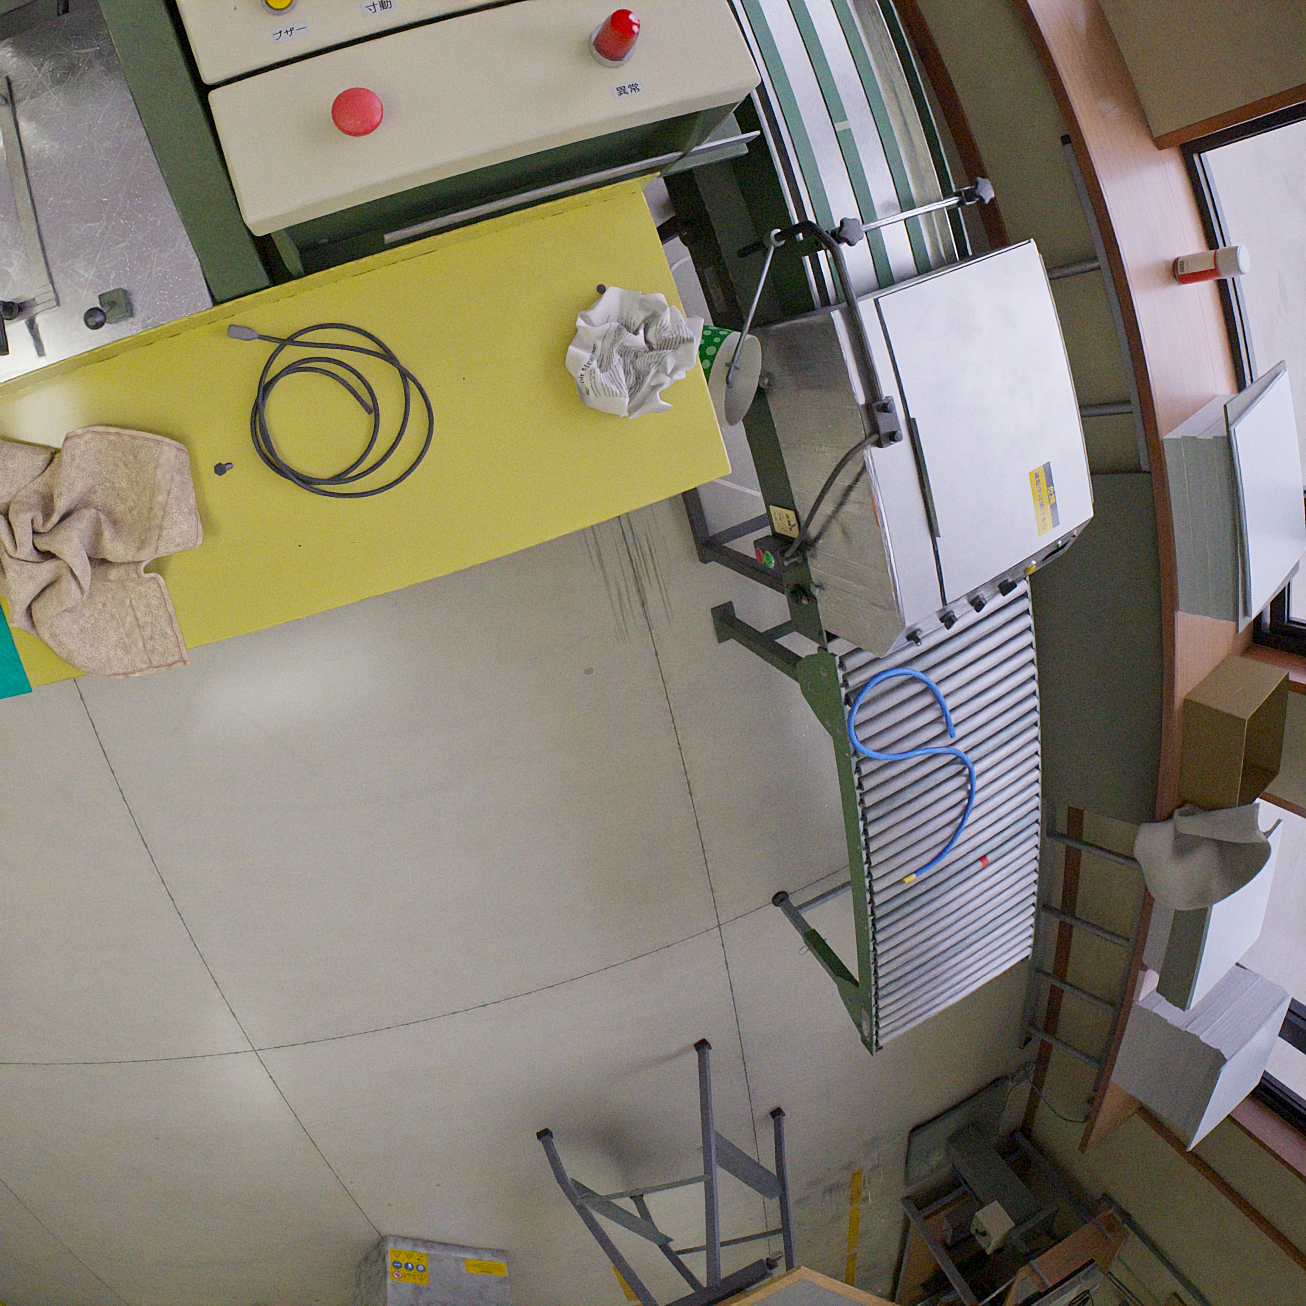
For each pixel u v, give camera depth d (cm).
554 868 155.9
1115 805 126.7
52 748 156.4
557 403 80.4
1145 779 118.1
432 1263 142.2
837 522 93.4
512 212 80.3
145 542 76.0
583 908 155.7
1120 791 125.5
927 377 81.8
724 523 157.8
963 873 102.3
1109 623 130.1
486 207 71.9
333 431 80.3
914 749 103.8
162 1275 150.9
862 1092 153.4
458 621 157.3
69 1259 150.8
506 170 71.5
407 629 157.3
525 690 157.0
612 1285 151.0
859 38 96.3
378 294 80.6
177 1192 152.6
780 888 155.7
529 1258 151.7
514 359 80.5
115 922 155.3
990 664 102.8
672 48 56.2
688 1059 154.3
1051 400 81.8
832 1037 154.2
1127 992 97.5
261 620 79.8
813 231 83.9
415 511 80.1
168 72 61.7
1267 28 64.4
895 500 81.6
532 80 56.1
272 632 157.2
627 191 79.3
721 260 106.5
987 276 82.1
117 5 57.8
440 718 156.8
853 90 97.2
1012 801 102.7
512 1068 154.4
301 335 80.5
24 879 155.5
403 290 80.6
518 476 80.2
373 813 156.3
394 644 157.2
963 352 81.9
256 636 157.2
